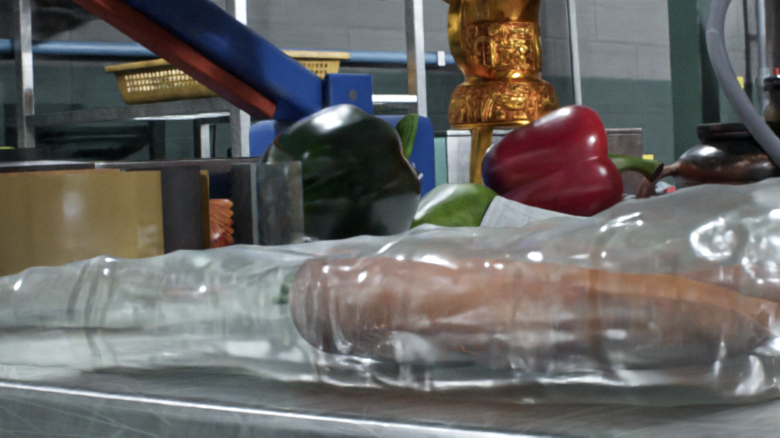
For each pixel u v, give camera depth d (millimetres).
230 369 437
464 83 1155
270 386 399
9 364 463
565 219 549
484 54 1143
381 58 3813
